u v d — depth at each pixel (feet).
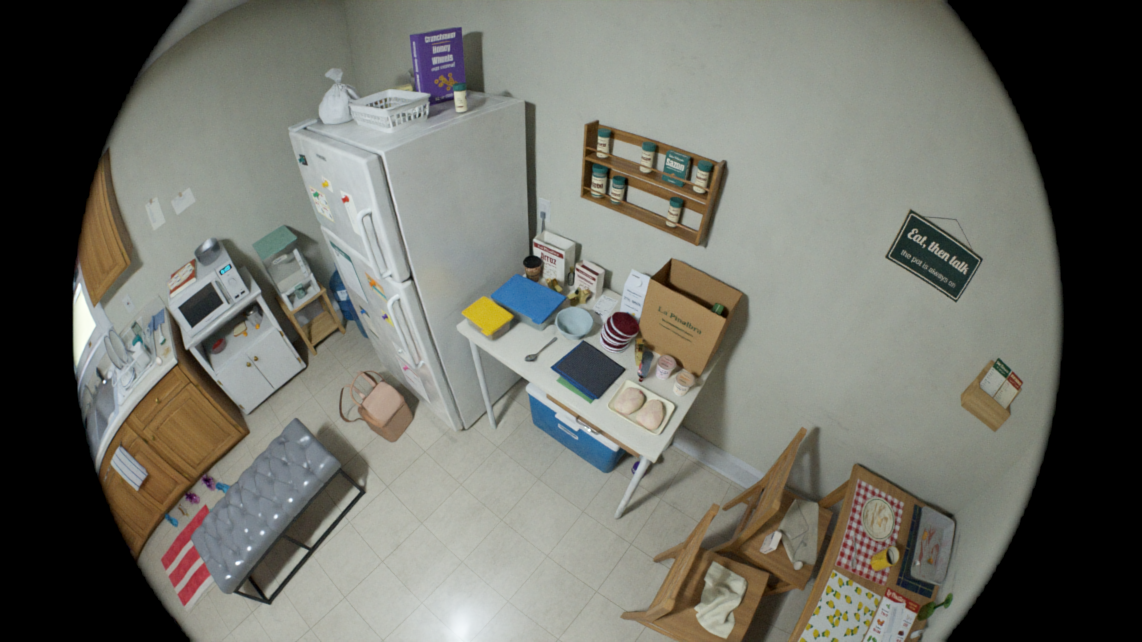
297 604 4.555
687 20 2.992
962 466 3.275
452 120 3.895
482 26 4.367
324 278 8.763
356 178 3.481
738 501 5.842
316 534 5.553
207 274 5.099
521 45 4.253
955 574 2.563
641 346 4.711
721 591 4.094
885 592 2.986
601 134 4.210
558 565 5.646
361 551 5.489
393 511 6.079
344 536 5.626
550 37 3.962
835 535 3.678
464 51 4.817
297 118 6.267
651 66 3.532
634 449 4.152
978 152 1.836
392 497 6.259
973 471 3.134
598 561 5.706
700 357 4.543
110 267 3.219
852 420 4.345
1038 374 1.921
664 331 4.705
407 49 5.433
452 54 4.129
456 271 5.033
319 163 3.955
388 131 3.676
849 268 3.429
